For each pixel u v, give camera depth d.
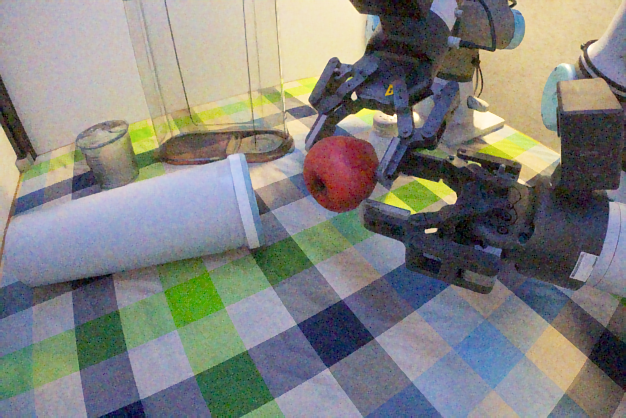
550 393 0.235
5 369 0.231
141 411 0.226
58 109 0.531
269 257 0.368
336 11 0.761
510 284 0.334
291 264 0.361
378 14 0.261
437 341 0.286
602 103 0.132
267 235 0.394
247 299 0.323
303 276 0.348
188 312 0.307
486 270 0.173
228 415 0.232
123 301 0.311
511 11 0.382
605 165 0.137
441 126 0.271
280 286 0.337
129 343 0.275
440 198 0.452
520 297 0.320
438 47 0.276
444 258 0.186
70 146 0.570
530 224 0.190
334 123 0.315
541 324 0.292
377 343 0.287
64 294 0.310
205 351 0.276
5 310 0.282
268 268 0.355
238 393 0.248
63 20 0.455
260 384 0.255
